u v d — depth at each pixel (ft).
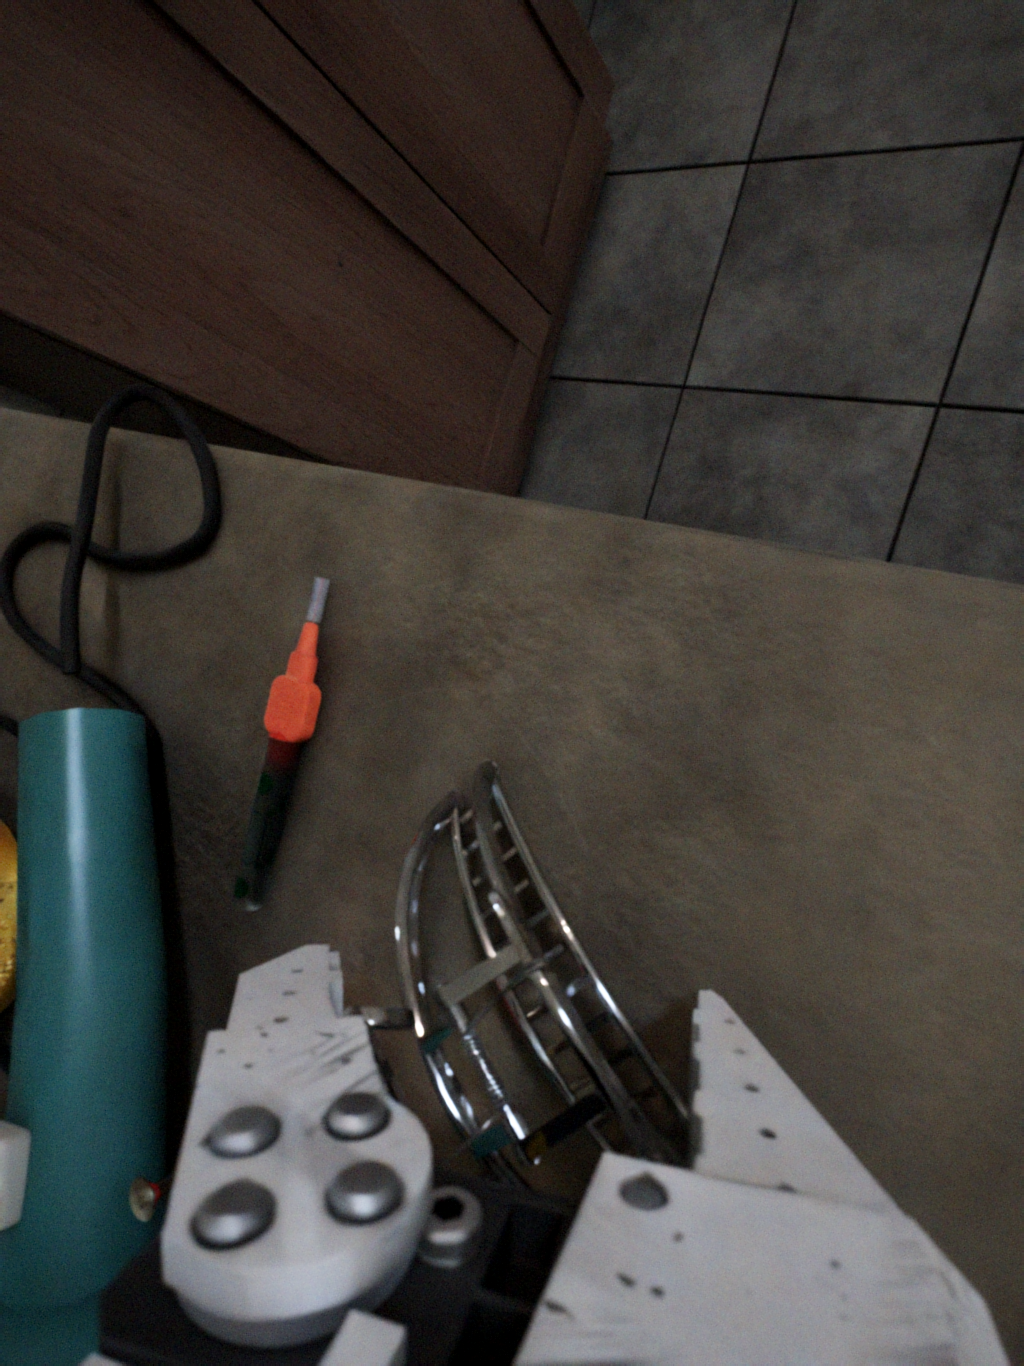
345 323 2.410
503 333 3.047
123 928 0.628
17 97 1.581
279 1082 0.249
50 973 0.600
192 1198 0.197
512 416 3.206
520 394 3.208
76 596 0.713
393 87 2.279
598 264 3.514
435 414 2.860
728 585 0.474
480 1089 0.546
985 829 0.397
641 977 0.488
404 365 2.664
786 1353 0.171
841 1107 0.424
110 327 1.827
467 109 2.570
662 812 0.487
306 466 0.681
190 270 1.969
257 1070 0.255
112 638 0.813
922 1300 0.185
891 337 2.853
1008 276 2.668
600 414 3.468
